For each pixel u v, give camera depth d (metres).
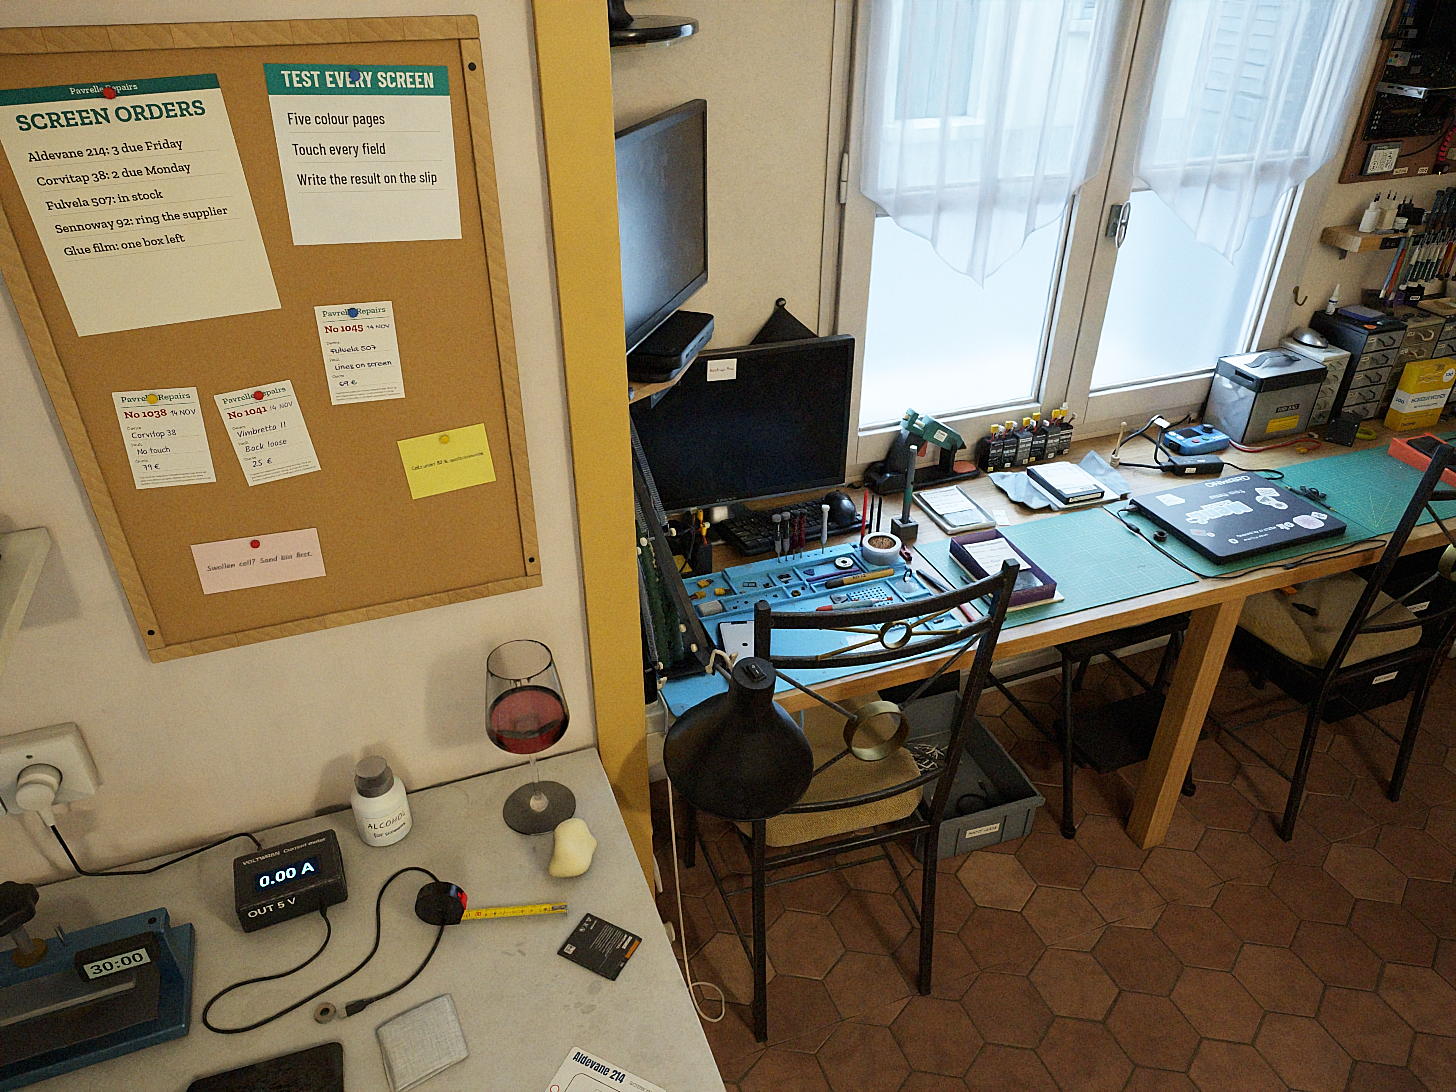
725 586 1.885
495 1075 0.956
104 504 0.960
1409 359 2.476
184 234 0.874
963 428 2.257
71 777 1.068
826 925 2.131
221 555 1.029
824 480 2.059
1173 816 2.390
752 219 1.858
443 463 1.065
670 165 1.556
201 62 0.817
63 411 0.907
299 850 1.131
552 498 1.145
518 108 0.928
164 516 0.990
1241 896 2.193
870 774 1.843
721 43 1.683
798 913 2.157
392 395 1.009
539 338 1.045
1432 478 1.813
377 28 0.845
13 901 0.907
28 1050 0.952
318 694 1.166
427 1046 0.973
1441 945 2.087
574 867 1.136
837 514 2.034
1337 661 2.097
